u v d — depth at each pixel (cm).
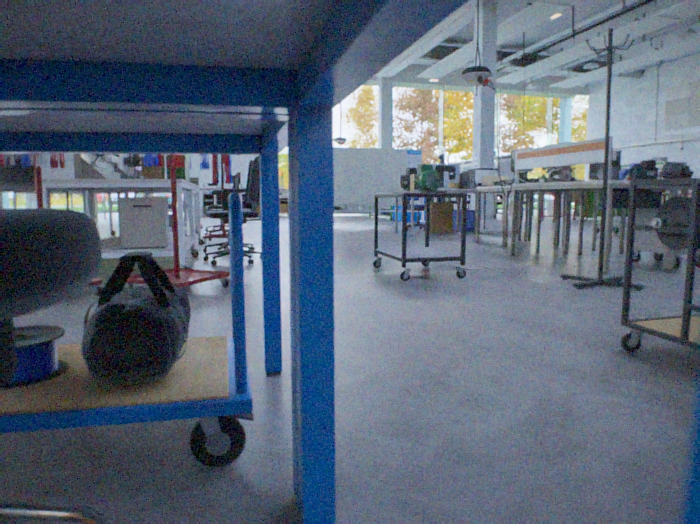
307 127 79.7
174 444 121.5
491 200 1383.6
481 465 112.0
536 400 148.1
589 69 2083.8
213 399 104.1
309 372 84.6
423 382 163.8
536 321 243.5
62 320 244.5
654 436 123.5
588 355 189.9
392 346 203.8
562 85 2234.1
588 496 98.9
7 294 25.7
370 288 333.9
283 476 107.9
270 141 126.7
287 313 262.1
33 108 76.5
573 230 921.2
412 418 136.8
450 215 842.1
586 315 254.9
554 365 179.0
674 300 290.1
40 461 111.7
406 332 225.0
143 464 111.9
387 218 1432.0
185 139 155.0
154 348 104.4
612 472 107.5
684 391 152.2
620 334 218.6
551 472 108.4
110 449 118.3
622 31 1477.0
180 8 51.8
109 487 102.3
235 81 76.3
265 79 77.3
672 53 1690.6
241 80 76.5
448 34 1592.9
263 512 95.0
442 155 1056.7
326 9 52.7
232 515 93.9
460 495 100.5
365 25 40.8
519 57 1817.3
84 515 52.1
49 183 349.5
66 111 78.7
